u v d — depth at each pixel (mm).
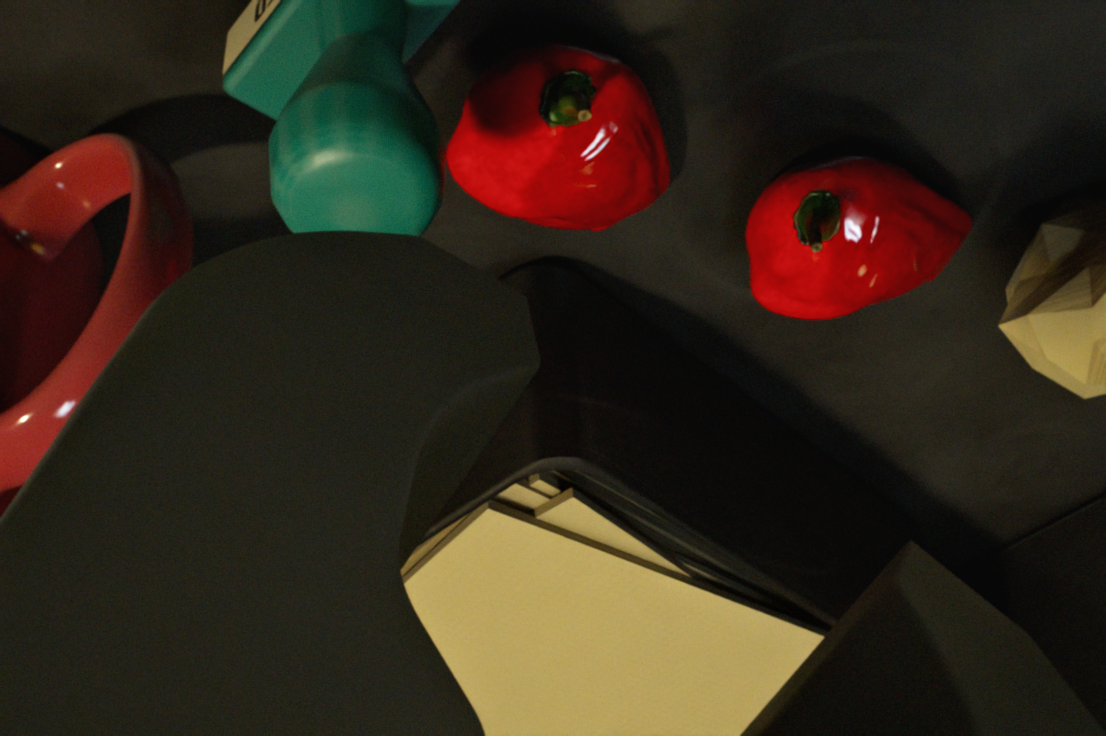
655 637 359
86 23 286
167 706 61
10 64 291
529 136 282
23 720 57
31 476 69
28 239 290
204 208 321
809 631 361
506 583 338
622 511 338
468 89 303
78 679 60
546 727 386
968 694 106
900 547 396
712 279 346
